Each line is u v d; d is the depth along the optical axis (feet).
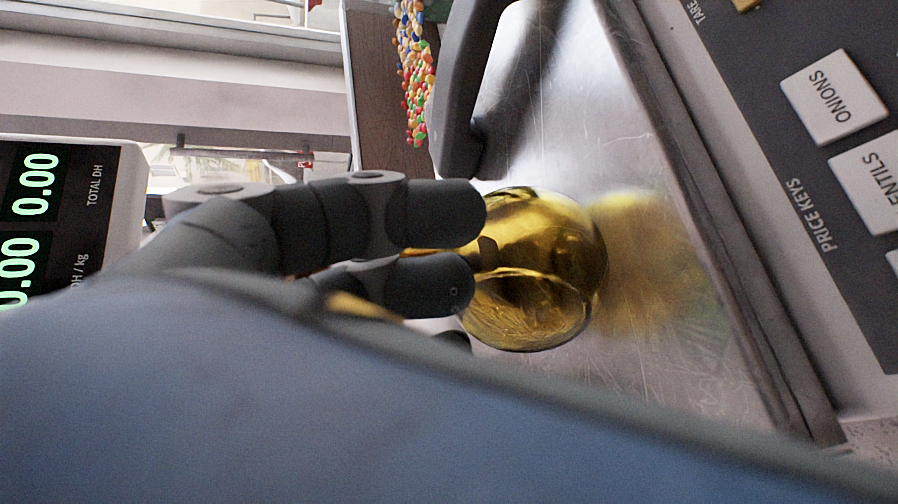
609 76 0.679
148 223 4.815
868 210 0.476
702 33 0.644
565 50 0.783
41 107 3.101
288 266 0.395
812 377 0.487
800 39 0.556
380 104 2.335
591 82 0.719
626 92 0.646
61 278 1.036
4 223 1.051
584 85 0.735
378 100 2.343
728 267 0.524
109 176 1.170
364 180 0.442
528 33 0.899
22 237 1.048
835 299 0.492
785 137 0.550
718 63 0.621
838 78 0.514
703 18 0.646
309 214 0.393
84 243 1.082
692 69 0.648
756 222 0.564
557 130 0.811
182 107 3.301
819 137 0.517
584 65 0.734
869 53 0.505
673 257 0.573
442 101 1.032
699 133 0.639
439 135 1.087
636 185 0.631
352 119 2.247
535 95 0.879
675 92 0.653
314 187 0.411
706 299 0.529
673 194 0.572
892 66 0.489
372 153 2.183
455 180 0.460
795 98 0.541
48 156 1.146
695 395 0.547
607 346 0.696
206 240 0.257
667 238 0.582
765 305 0.515
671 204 0.574
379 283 0.503
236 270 0.260
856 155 0.491
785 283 0.533
